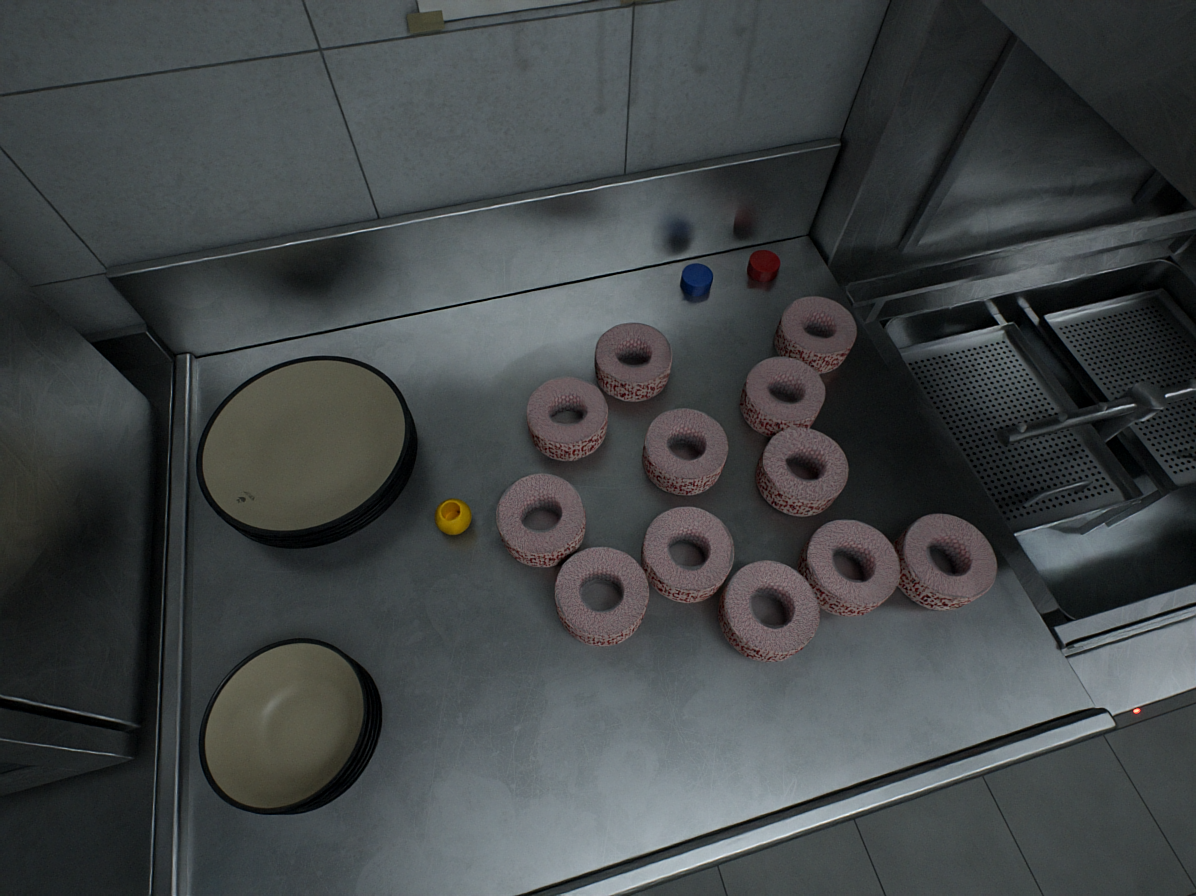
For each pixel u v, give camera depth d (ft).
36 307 2.005
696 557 2.378
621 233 2.849
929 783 1.979
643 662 2.196
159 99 1.970
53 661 1.732
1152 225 3.241
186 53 1.888
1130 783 4.574
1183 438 3.065
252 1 1.826
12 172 2.032
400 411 2.442
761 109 2.576
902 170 2.713
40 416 1.907
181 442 2.531
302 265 2.542
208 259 2.409
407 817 1.969
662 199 2.749
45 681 1.689
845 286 3.290
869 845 4.379
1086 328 3.378
